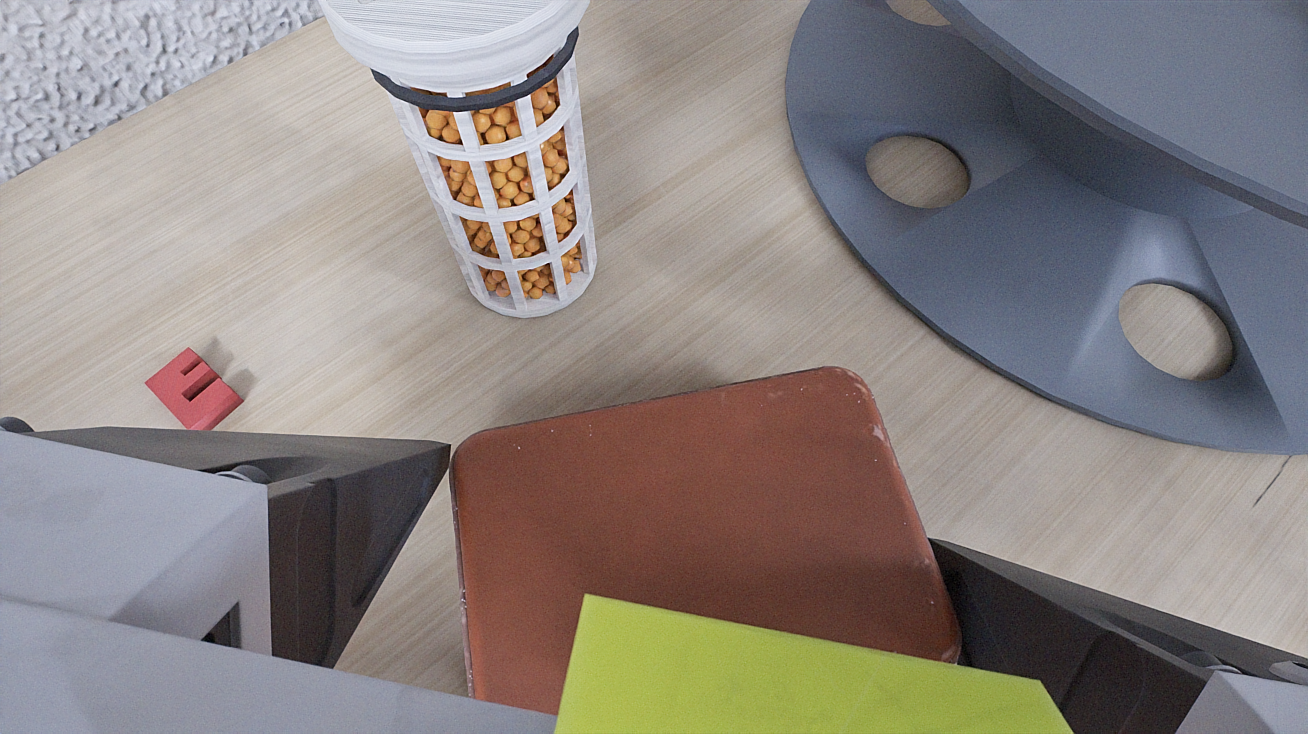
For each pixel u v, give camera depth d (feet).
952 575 0.384
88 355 0.525
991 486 0.462
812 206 0.569
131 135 0.627
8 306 0.547
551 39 0.312
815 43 0.641
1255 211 0.545
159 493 0.197
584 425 0.396
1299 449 0.457
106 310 0.543
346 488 0.274
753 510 0.372
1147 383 0.481
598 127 0.613
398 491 0.341
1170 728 0.218
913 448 0.475
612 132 0.610
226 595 0.199
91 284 0.554
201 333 0.531
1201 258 0.526
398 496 0.342
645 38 0.663
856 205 0.556
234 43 0.743
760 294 0.533
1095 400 0.477
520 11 0.300
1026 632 0.304
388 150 0.608
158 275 0.556
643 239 0.558
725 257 0.549
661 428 0.394
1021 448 0.473
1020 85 0.589
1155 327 0.512
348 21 0.301
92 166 0.611
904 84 0.615
